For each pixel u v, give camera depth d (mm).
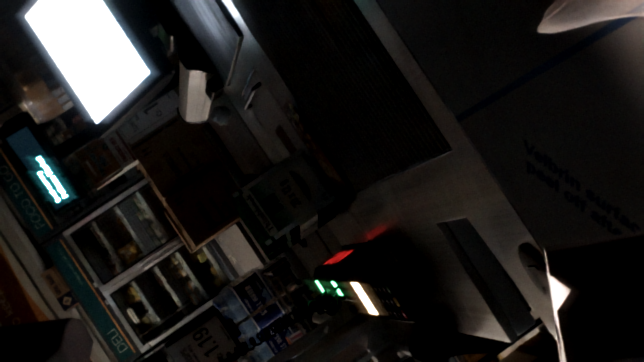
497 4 910
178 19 2395
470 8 946
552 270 112
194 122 3109
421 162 1317
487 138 1042
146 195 11693
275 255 2030
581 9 825
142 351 10934
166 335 10969
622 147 876
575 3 827
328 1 1233
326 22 1294
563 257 113
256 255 8796
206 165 5604
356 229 1955
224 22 1862
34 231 10881
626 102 841
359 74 1296
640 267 110
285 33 1523
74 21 2443
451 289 1545
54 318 11615
